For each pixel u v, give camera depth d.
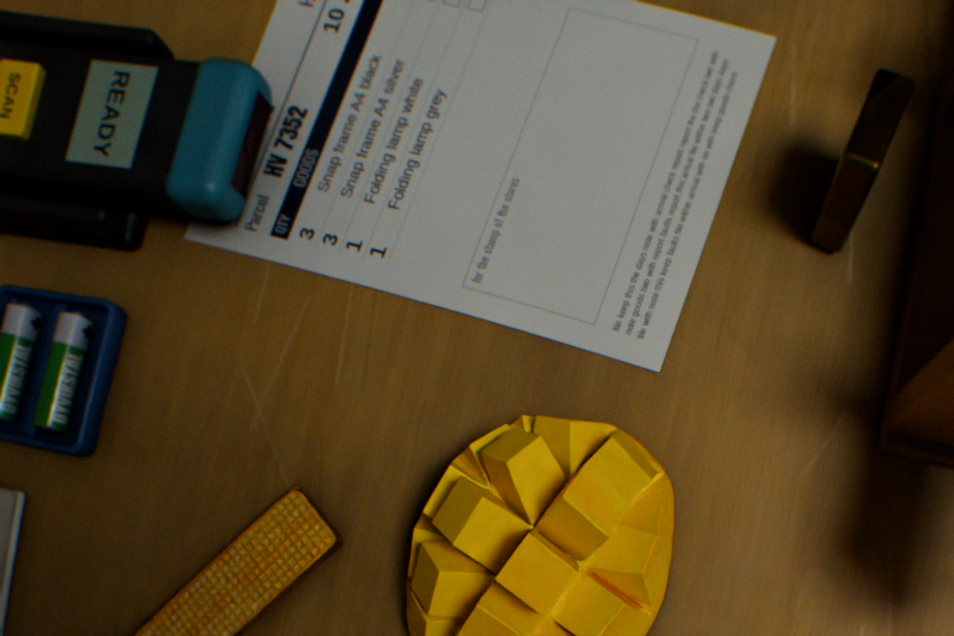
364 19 0.324
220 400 0.332
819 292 0.305
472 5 0.319
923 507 0.301
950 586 0.300
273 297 0.329
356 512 0.325
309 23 0.327
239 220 0.330
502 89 0.317
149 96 0.297
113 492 0.338
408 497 0.323
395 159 0.322
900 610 0.303
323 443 0.327
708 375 0.310
